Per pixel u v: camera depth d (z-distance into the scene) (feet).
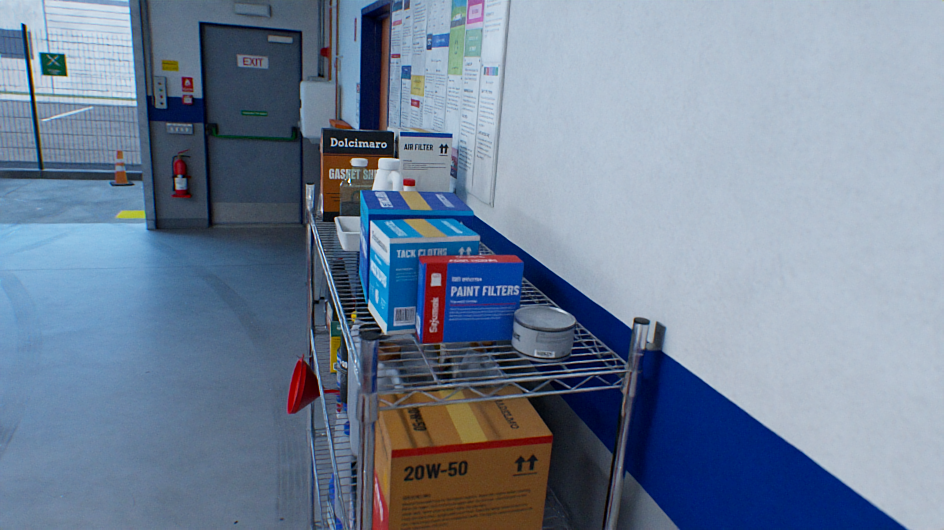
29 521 7.855
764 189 2.586
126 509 8.181
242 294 15.980
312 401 6.430
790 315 2.471
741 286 2.724
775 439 2.558
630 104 3.518
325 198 5.877
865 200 2.152
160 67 20.197
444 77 6.993
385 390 2.905
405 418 3.365
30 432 9.659
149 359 12.234
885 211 2.083
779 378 2.531
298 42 21.640
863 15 2.145
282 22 20.876
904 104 2.014
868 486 2.164
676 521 3.198
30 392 10.770
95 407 10.460
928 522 1.969
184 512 8.202
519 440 3.262
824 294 2.318
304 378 6.229
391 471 3.115
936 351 1.934
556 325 3.315
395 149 6.086
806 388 2.405
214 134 21.323
